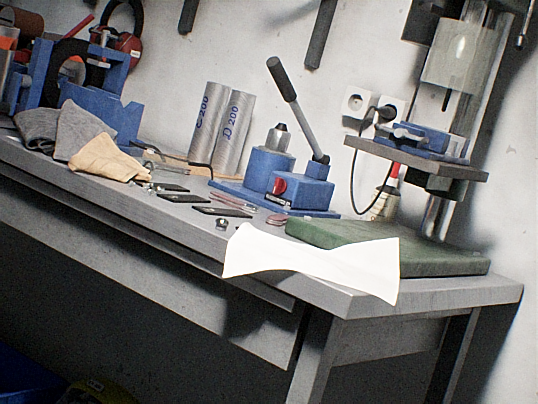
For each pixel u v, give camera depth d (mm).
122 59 2182
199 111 2304
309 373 1489
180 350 2461
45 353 2770
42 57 2108
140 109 2127
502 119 1964
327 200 2035
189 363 2441
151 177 1827
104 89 2221
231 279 1546
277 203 1961
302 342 1535
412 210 2079
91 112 2127
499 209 1960
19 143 1893
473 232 1992
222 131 2241
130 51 2514
